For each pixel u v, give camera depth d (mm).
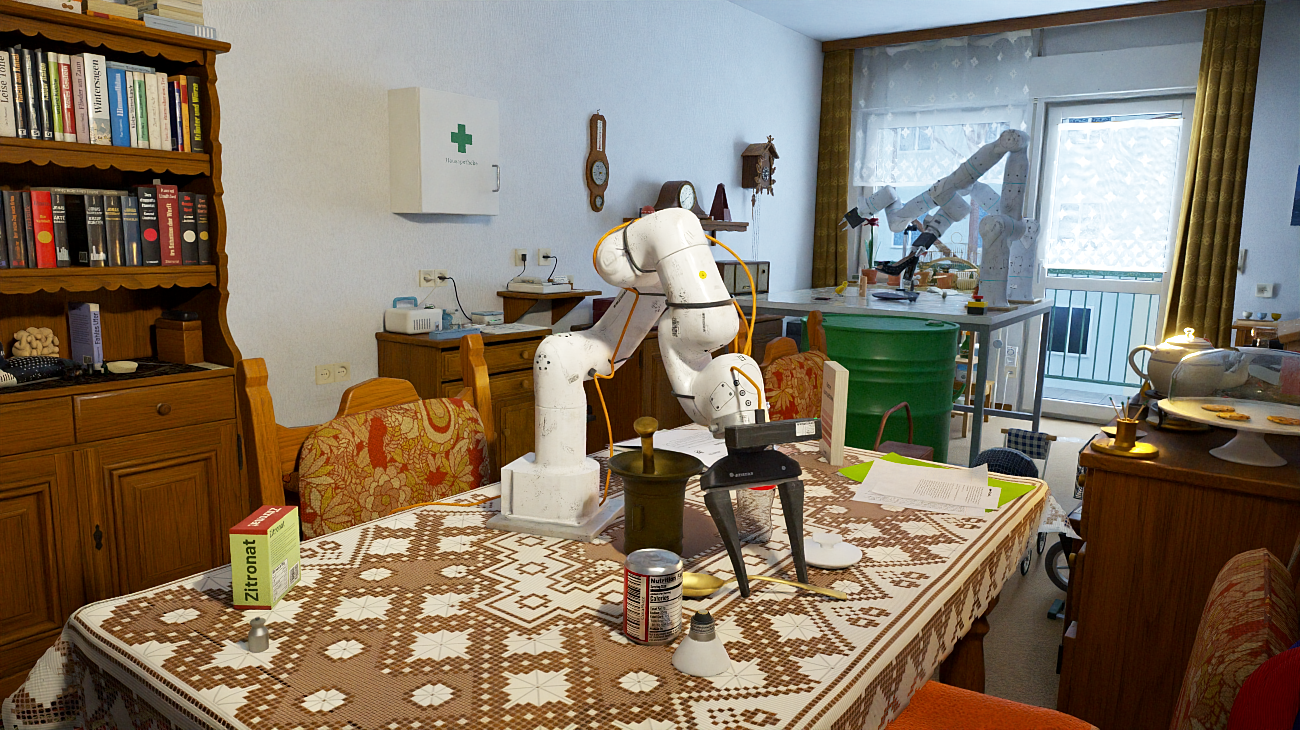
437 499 1483
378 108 3197
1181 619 1533
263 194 2873
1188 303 4936
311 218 3026
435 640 940
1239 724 630
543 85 3885
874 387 3011
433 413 1490
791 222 6024
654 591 925
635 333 1343
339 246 3129
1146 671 1576
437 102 3185
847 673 891
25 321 2353
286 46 2880
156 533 2334
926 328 3124
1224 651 704
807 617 1017
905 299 4288
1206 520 1492
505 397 3397
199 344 2520
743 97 5308
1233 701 666
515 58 3727
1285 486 1407
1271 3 4833
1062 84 5469
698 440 1736
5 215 2051
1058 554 2936
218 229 2432
